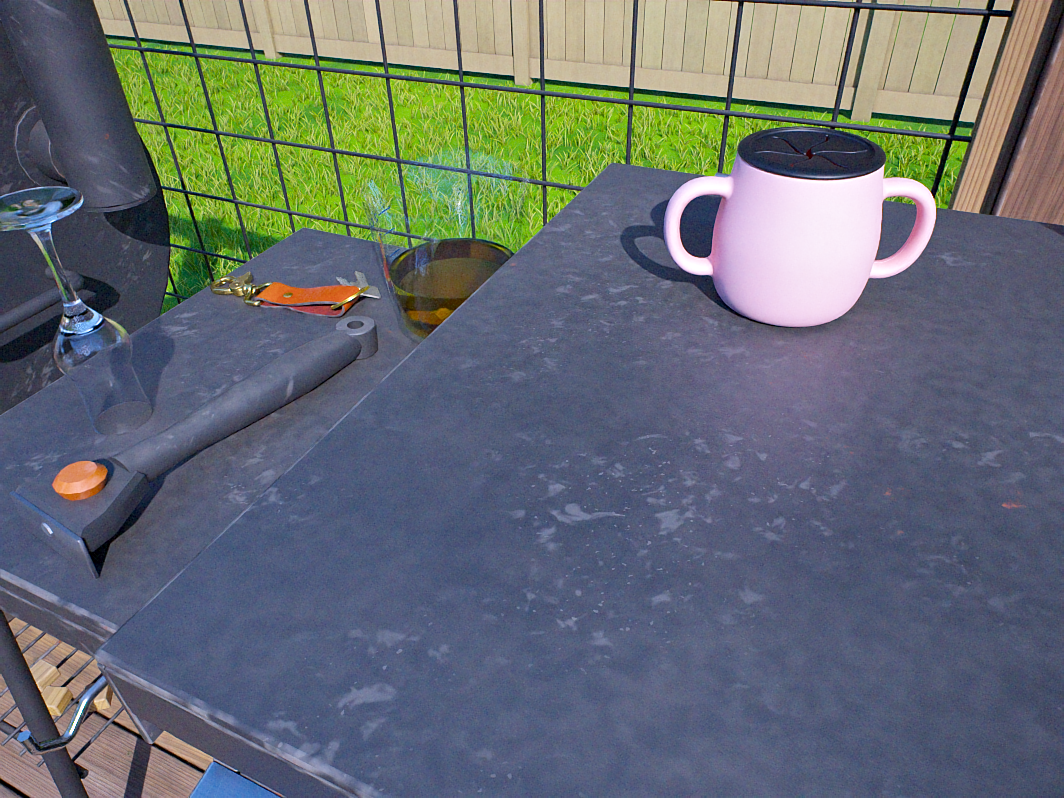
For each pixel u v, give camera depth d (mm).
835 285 375
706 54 5032
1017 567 272
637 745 224
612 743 225
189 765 1214
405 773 220
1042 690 235
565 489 310
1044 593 263
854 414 342
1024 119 644
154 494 439
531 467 321
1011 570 271
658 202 532
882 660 244
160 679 246
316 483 317
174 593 274
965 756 219
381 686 242
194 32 6727
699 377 368
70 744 1240
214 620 264
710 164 4245
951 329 395
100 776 1197
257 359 545
